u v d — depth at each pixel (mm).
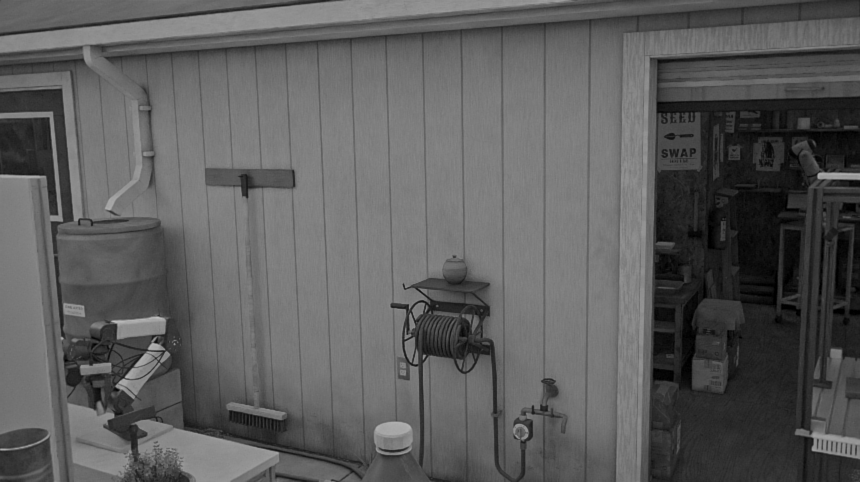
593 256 3474
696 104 3340
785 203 7543
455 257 3693
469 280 3777
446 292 3845
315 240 4169
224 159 4381
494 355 3701
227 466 2485
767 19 3019
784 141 7681
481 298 3761
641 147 3290
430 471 4039
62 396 1864
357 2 3409
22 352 1858
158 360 2749
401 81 3794
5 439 1083
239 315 4496
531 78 3489
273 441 4513
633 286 3390
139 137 4562
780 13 2995
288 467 4184
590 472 3628
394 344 4030
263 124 4219
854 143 7406
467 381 3862
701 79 3329
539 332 3646
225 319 4550
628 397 3471
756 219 7902
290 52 4071
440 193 3783
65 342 2743
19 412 1899
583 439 3621
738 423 4647
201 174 4476
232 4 3911
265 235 4323
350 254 4077
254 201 4324
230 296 4507
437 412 3969
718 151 6020
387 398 4099
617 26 3284
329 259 4144
